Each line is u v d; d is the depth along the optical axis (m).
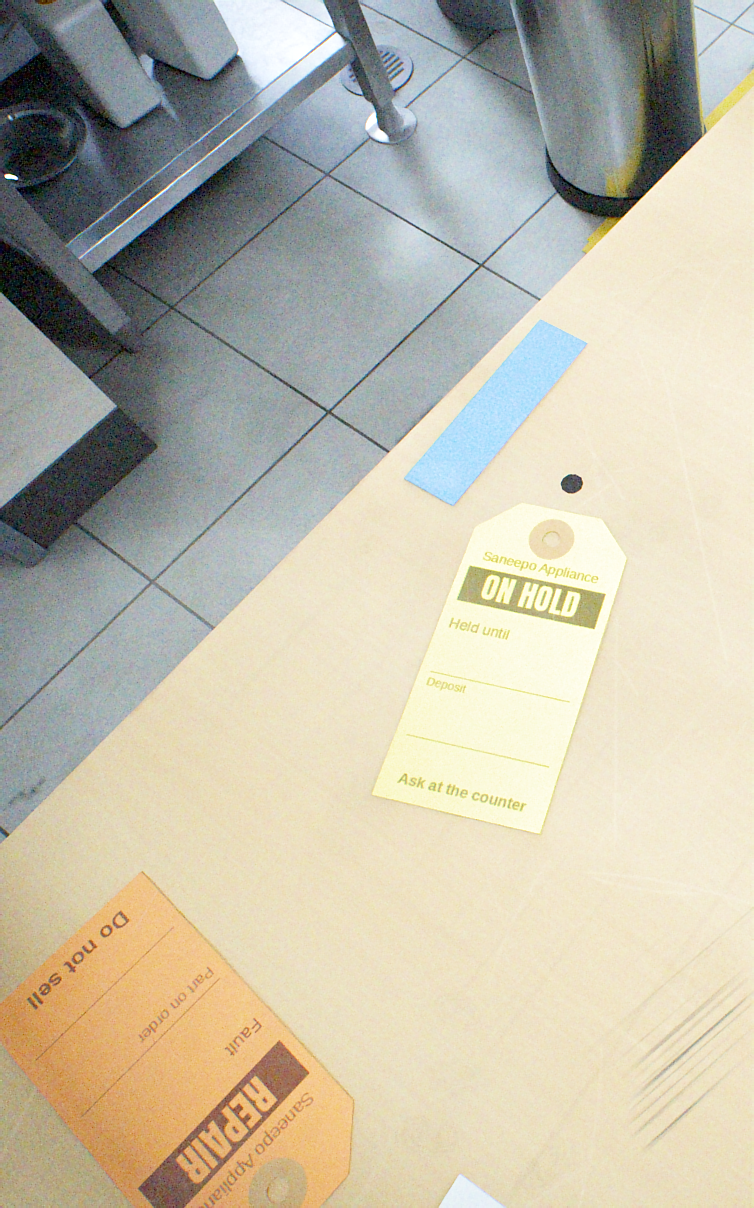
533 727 0.360
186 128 1.465
